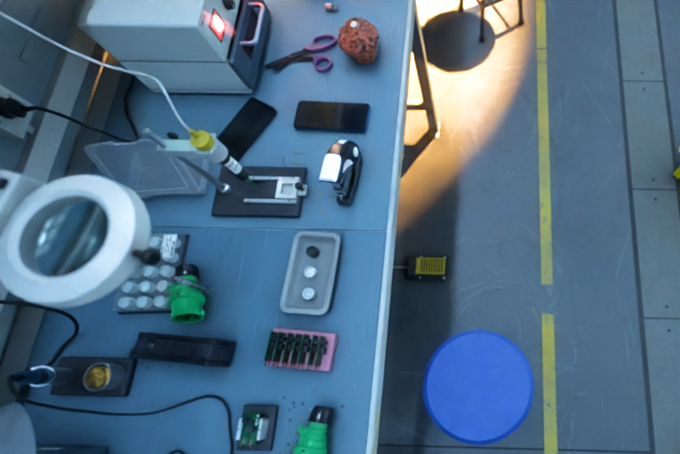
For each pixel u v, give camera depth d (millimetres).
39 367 601
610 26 1871
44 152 730
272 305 725
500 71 1807
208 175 722
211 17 714
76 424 673
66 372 647
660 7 1899
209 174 725
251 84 822
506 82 1791
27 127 690
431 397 957
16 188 378
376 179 792
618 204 1624
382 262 745
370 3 915
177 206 781
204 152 617
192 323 718
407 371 1453
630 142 1700
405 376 1448
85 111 906
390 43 883
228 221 771
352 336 709
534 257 1566
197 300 694
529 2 1915
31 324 723
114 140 823
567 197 1635
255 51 834
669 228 1592
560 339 1479
